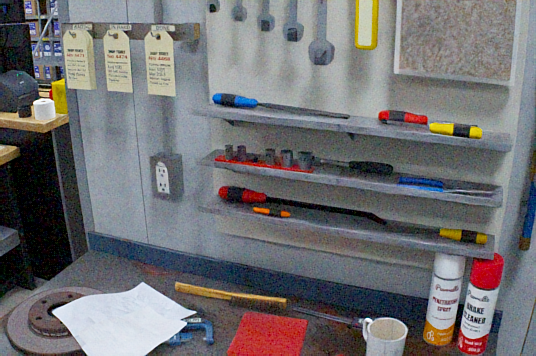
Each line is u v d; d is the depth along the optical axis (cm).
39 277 304.1
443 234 115.6
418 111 114.8
